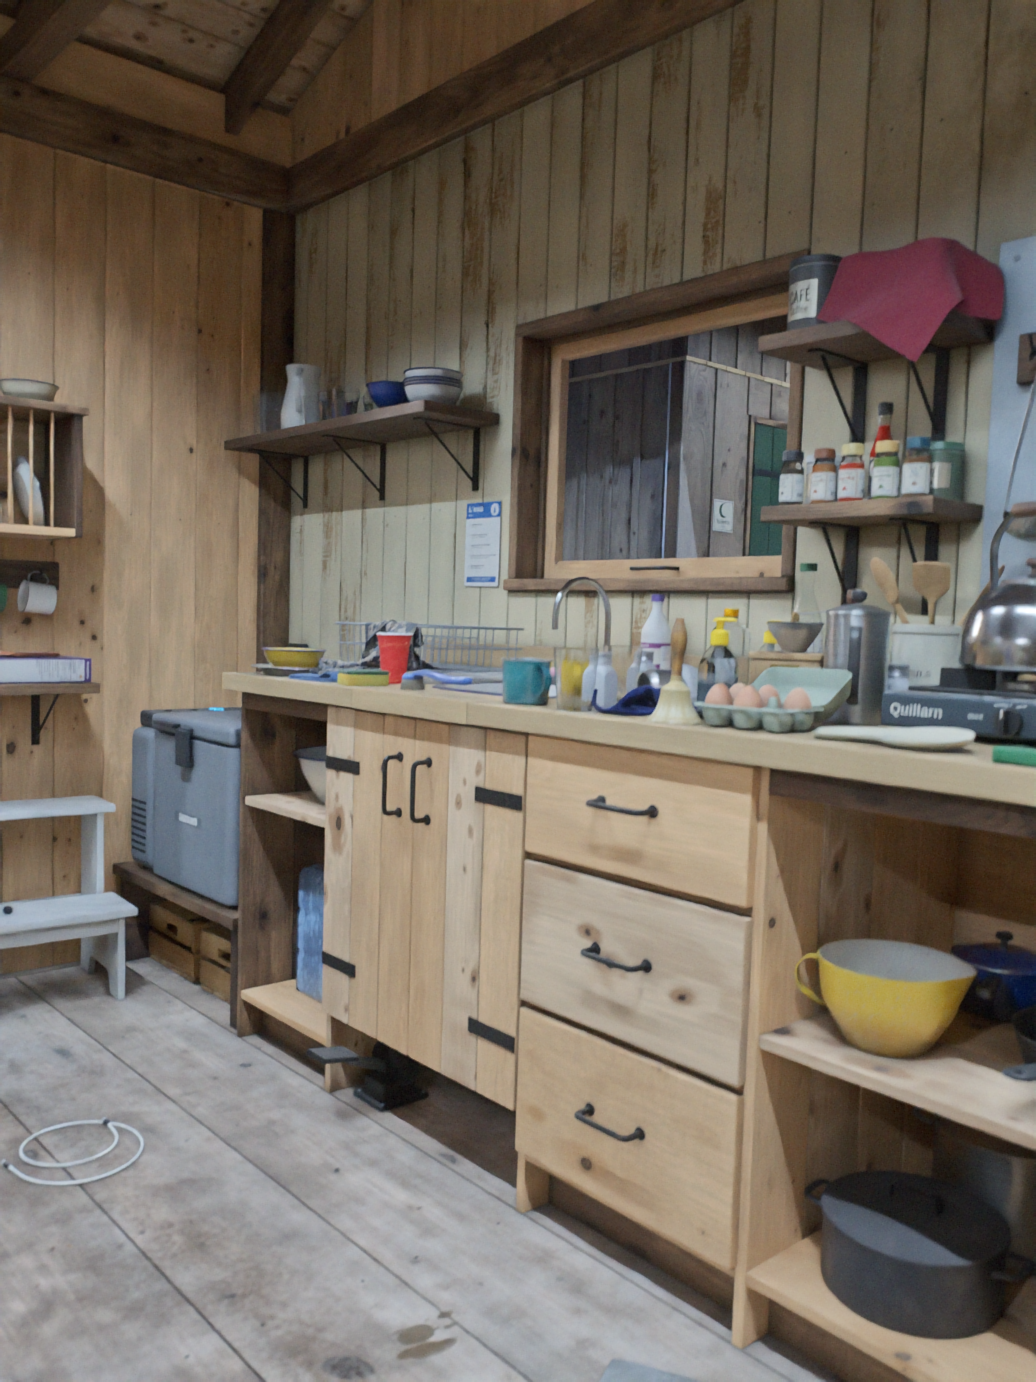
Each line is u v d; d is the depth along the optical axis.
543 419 2.850
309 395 3.297
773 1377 1.584
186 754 2.951
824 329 1.927
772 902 1.608
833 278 1.998
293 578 3.657
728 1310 1.733
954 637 1.855
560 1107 1.888
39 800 3.166
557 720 1.836
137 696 3.396
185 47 3.280
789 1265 1.652
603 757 1.793
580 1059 1.849
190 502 3.462
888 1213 1.573
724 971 1.622
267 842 2.790
